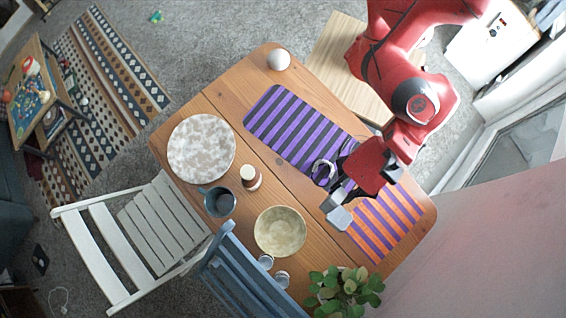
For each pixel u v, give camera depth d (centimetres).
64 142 161.1
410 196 80.7
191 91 168.1
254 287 73.7
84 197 153.6
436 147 160.6
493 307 32.3
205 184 81.7
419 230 78.6
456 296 44.3
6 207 111.8
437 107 47.6
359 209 80.0
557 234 28.8
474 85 168.0
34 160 154.8
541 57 93.4
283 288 68.4
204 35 177.3
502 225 48.4
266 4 182.9
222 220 79.5
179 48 175.3
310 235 78.6
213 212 73.6
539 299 23.4
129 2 187.3
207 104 87.0
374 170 60.3
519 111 122.5
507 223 47.0
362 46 85.0
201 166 82.1
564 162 37.9
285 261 77.0
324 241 78.2
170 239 105.8
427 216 79.5
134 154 159.6
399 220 79.2
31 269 134.0
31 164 150.7
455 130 163.2
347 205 80.4
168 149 81.9
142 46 176.5
